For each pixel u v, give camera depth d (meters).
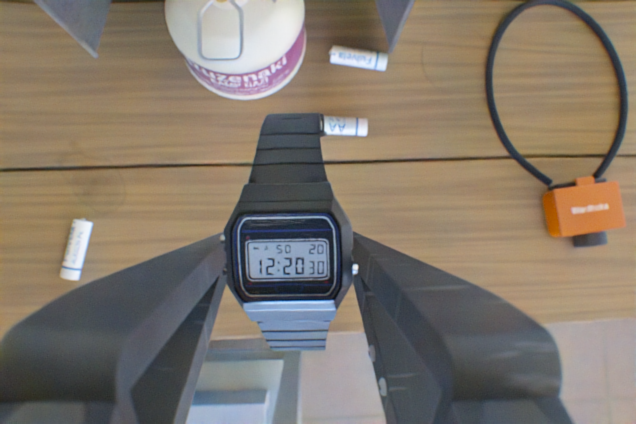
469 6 0.407
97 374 0.067
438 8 0.406
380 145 0.391
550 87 0.404
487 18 0.407
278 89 0.391
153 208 0.377
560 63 0.407
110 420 0.065
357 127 0.377
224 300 0.373
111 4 0.391
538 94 0.403
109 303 0.081
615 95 0.407
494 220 0.390
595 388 1.261
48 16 0.387
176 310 0.093
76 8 0.342
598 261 0.392
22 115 0.378
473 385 0.071
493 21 0.407
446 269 0.384
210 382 0.999
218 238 0.130
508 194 0.393
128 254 0.372
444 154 0.394
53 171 0.375
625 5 0.415
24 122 0.378
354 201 0.386
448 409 0.073
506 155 0.397
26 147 0.376
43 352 0.067
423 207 0.388
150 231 0.375
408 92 0.397
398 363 0.111
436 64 0.401
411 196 0.389
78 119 0.380
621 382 1.267
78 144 0.378
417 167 0.391
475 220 0.390
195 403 0.910
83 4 0.350
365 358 1.237
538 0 0.404
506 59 0.404
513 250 0.389
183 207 0.378
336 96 0.393
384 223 0.385
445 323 0.079
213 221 0.378
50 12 0.312
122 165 0.382
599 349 1.272
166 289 0.090
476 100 0.399
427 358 0.081
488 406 0.071
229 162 0.385
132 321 0.075
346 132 0.380
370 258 0.119
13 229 0.369
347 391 1.227
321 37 0.398
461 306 0.086
